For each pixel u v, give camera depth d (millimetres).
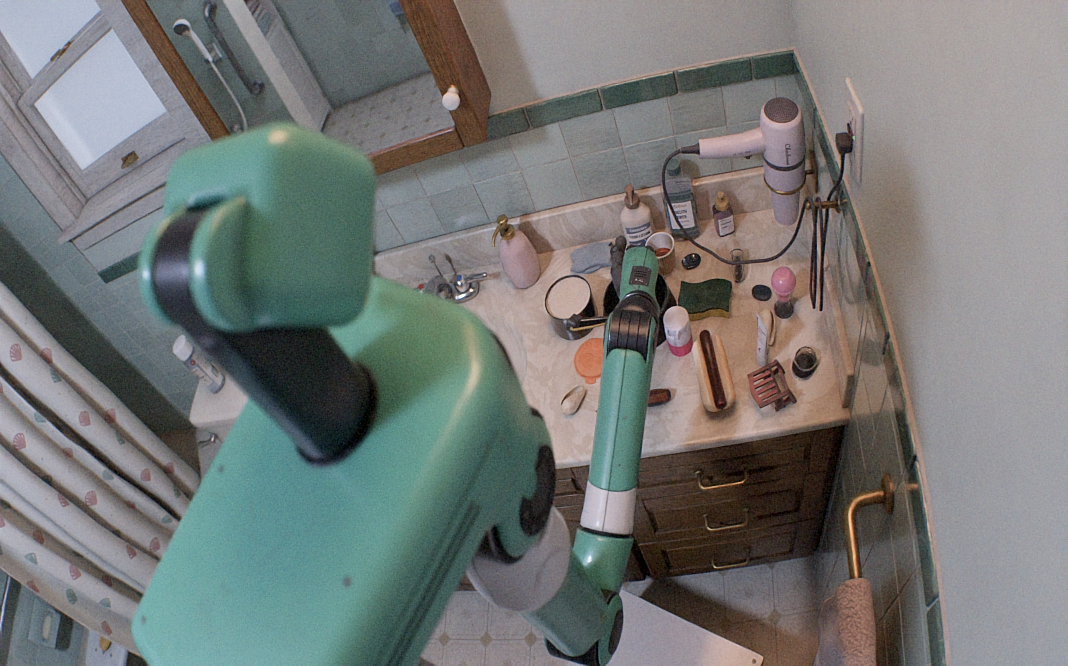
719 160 1258
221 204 288
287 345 340
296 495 385
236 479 411
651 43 1082
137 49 1074
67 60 1144
